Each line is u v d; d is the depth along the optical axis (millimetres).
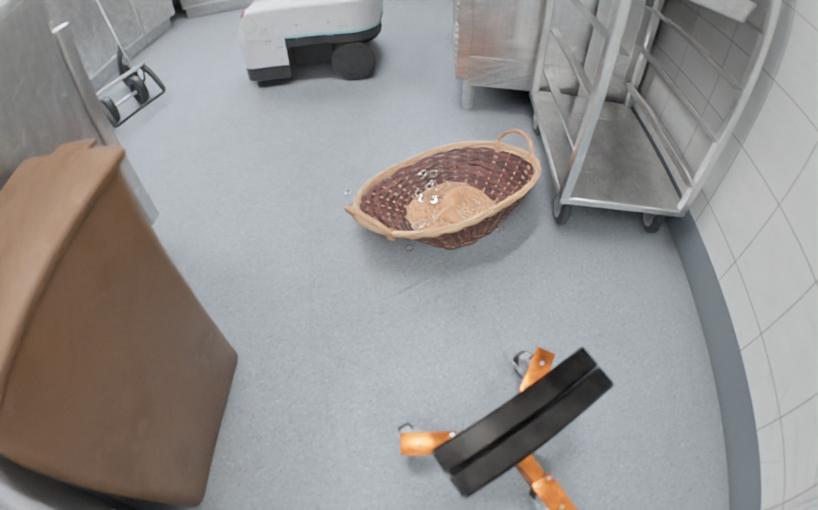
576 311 896
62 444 299
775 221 584
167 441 532
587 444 701
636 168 999
